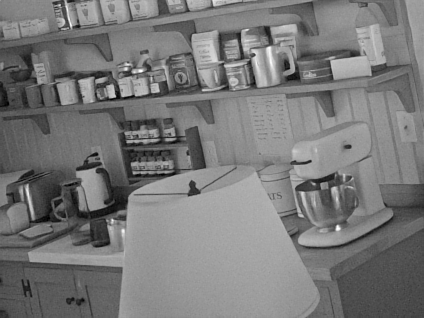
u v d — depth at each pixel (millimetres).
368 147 3864
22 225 4830
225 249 2041
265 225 2107
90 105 4698
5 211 4776
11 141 5584
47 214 5045
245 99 4463
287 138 4348
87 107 4713
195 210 2049
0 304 4778
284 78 4082
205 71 4245
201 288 2020
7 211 4778
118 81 4609
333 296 3512
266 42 4276
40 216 5018
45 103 4927
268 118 4395
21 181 5072
